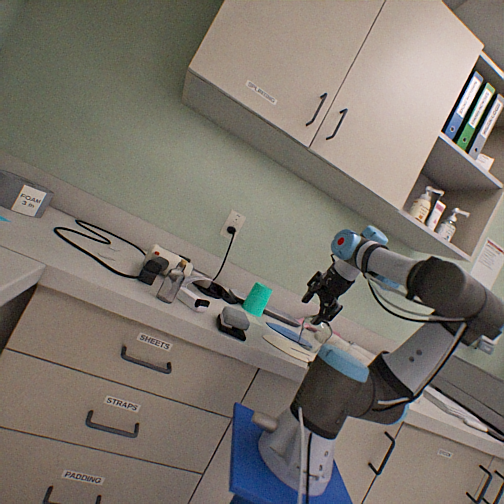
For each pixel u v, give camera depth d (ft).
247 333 2.558
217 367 2.329
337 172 3.510
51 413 2.038
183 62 3.817
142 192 3.870
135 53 3.656
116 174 3.761
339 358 1.642
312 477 1.546
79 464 2.130
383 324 5.186
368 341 5.056
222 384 2.358
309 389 1.678
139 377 2.173
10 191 2.526
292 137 3.209
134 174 3.818
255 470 1.527
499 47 4.874
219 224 4.194
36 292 1.926
